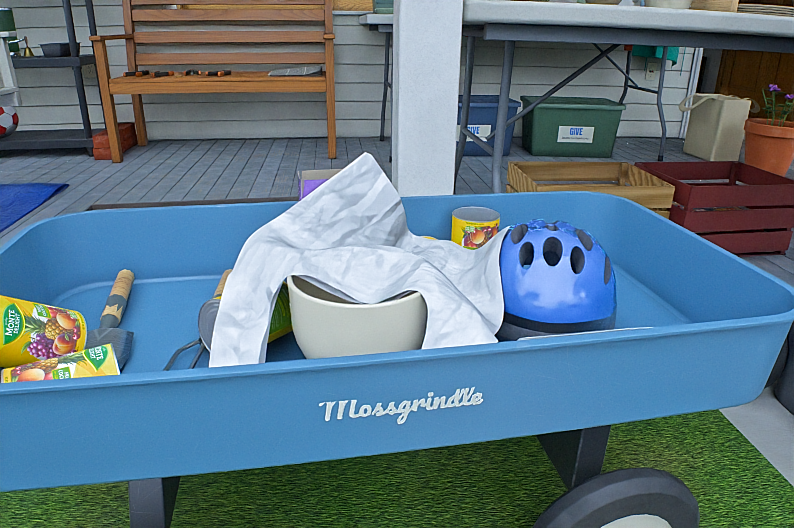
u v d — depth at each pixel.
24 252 0.735
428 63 1.073
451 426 0.534
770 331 0.564
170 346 0.704
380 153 3.207
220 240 0.881
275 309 0.673
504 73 1.367
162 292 0.845
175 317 0.774
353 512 0.843
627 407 0.570
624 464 0.943
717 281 0.728
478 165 2.973
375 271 0.635
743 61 5.044
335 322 0.551
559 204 0.971
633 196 1.687
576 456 0.694
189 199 2.328
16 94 2.245
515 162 1.945
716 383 0.582
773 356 0.587
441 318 0.566
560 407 0.551
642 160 3.186
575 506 0.600
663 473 0.626
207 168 2.829
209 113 3.476
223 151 3.209
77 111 3.371
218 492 0.872
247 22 3.299
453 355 0.487
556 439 0.749
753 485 0.894
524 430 0.556
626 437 1.007
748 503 0.858
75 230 0.825
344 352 0.563
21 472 0.467
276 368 0.460
